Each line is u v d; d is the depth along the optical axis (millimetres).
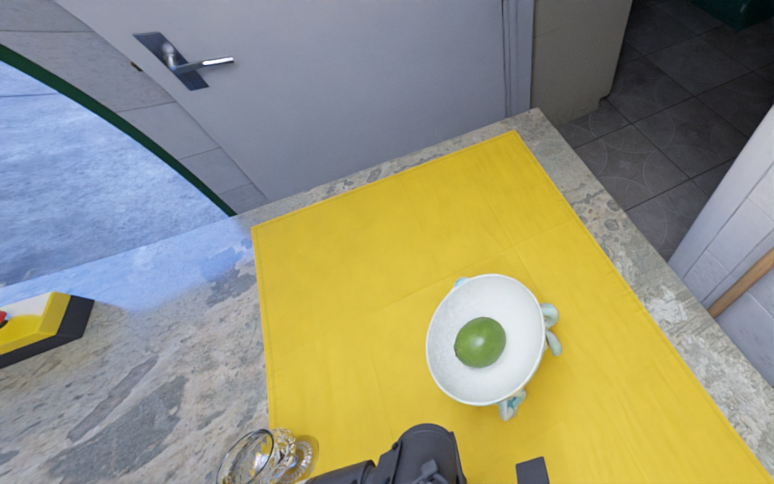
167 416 665
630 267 785
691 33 2829
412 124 1560
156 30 1002
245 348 713
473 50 1459
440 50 1391
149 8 974
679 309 734
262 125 1270
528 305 554
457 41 1400
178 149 1373
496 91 1658
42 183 2128
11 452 671
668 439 618
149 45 1012
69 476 645
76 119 2389
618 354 689
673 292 753
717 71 2572
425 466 317
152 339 733
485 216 862
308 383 674
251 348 712
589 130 2288
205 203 2034
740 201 770
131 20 978
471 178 926
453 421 635
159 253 831
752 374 671
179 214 1998
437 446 349
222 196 1571
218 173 1495
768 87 2467
